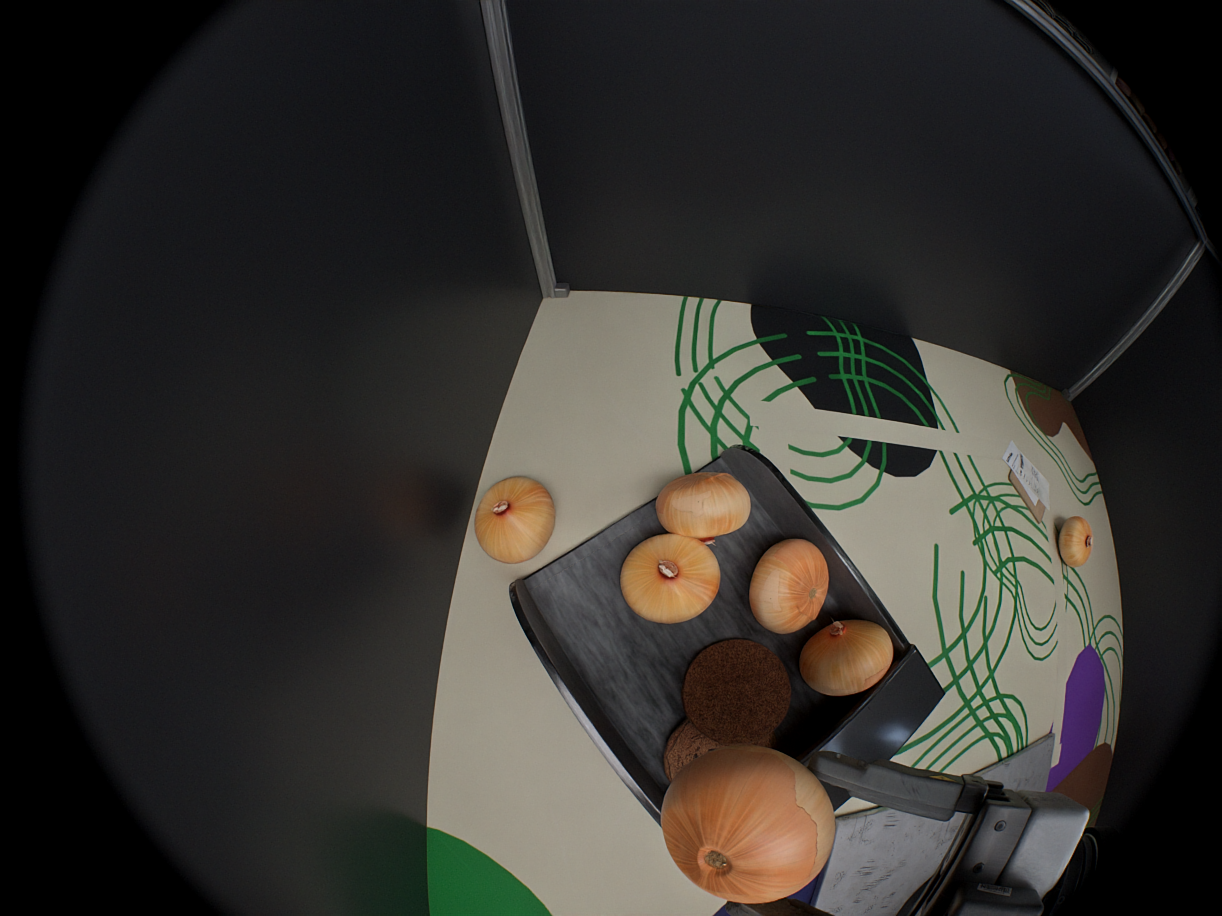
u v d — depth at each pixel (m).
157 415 0.062
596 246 0.462
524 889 0.195
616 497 0.390
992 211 0.258
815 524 0.300
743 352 0.477
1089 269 0.224
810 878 0.071
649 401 0.443
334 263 0.152
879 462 0.402
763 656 0.295
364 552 0.214
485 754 0.271
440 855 0.206
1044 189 0.183
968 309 0.411
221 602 0.094
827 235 0.387
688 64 0.226
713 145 0.311
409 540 0.270
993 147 0.184
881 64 0.167
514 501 0.329
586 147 0.328
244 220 0.082
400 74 0.128
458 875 0.195
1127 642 0.198
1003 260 0.310
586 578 0.345
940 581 0.331
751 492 0.378
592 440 0.421
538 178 0.367
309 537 0.162
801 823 0.084
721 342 0.485
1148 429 0.223
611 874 0.210
